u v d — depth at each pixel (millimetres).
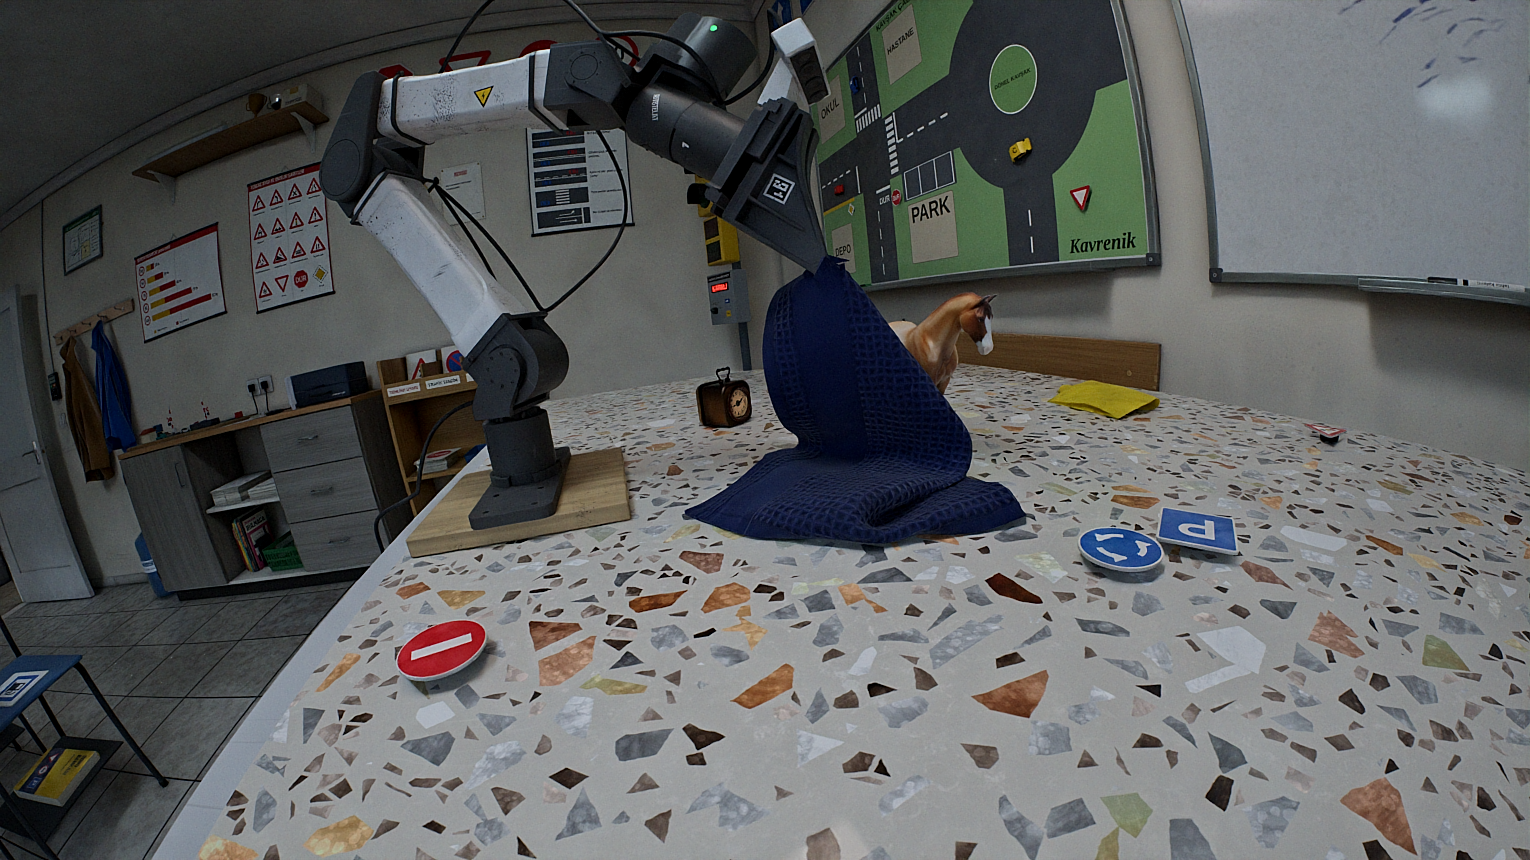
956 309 392
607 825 123
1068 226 824
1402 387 315
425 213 357
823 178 1801
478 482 454
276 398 1812
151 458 1292
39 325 1046
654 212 2240
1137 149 629
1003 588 229
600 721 170
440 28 1662
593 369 2313
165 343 1503
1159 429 436
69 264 1097
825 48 1558
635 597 262
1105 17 580
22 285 917
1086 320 852
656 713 174
